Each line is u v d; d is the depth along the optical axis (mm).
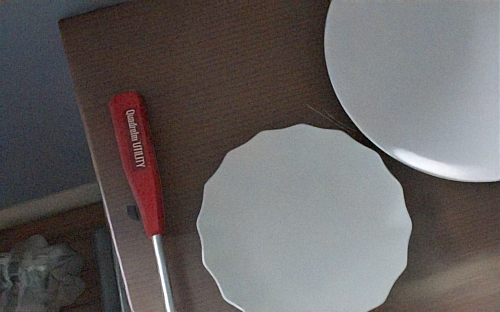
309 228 701
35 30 809
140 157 704
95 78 750
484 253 704
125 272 694
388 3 768
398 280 696
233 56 759
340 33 747
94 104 742
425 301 690
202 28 768
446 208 716
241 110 742
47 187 1320
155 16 771
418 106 736
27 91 941
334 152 718
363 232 701
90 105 742
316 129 715
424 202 718
